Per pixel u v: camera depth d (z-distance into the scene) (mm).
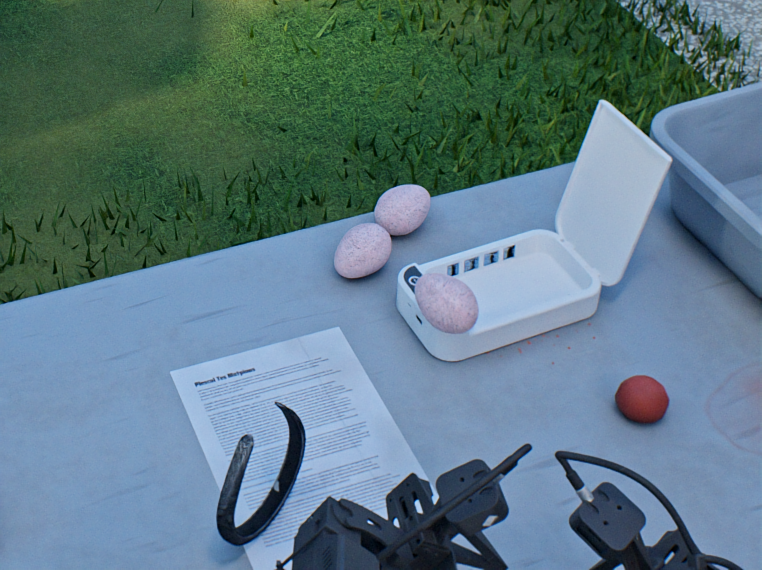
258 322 1592
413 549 1112
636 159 1521
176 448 1444
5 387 1527
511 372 1510
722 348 1524
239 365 1537
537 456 1413
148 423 1474
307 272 1658
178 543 1346
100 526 1367
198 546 1342
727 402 1460
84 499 1395
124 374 1535
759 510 1346
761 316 1562
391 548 1074
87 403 1502
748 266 1568
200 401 1496
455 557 1120
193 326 1592
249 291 1635
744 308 1573
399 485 1204
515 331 1533
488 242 1687
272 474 1410
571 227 1629
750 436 1421
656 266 1638
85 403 1502
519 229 1704
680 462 1398
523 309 1575
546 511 1357
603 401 1469
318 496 1384
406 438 1441
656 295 1597
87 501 1393
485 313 1572
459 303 1465
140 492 1399
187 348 1563
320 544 1055
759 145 1742
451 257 1610
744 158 1742
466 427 1449
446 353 1519
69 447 1452
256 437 1451
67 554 1342
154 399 1502
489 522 1084
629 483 1380
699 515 1344
